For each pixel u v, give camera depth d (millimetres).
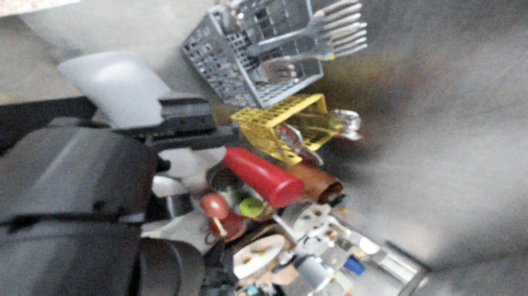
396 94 208
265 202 517
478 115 169
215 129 115
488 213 246
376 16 165
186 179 334
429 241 420
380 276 2760
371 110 250
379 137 278
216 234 401
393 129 249
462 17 131
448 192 266
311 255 1155
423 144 234
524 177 182
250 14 208
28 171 59
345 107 280
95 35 181
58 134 74
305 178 367
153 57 215
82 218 62
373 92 227
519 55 126
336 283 2836
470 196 245
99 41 185
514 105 147
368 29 178
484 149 188
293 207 571
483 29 128
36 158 63
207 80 255
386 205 432
